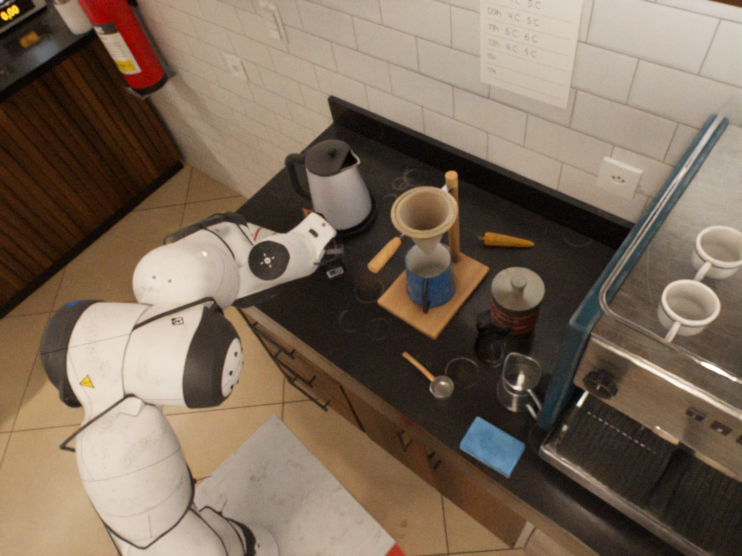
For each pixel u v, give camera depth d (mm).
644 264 742
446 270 1177
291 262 925
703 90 914
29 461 2227
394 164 1565
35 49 2272
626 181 1147
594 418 1022
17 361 2513
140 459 570
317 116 1792
